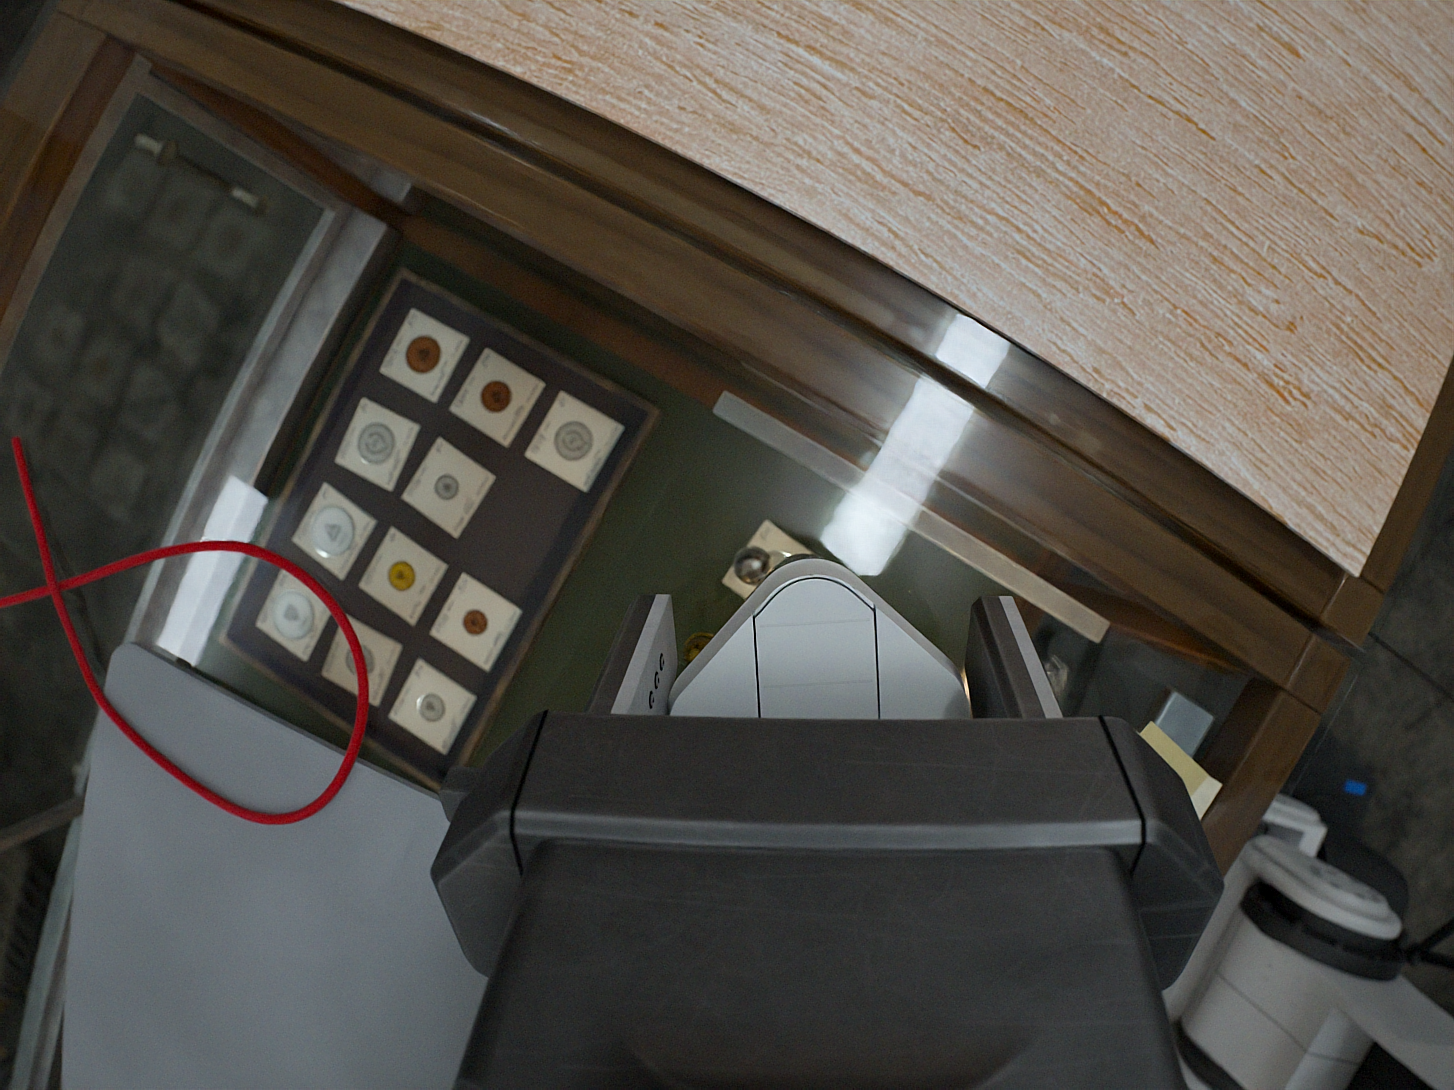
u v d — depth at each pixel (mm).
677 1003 91
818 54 249
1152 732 254
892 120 249
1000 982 90
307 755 269
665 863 110
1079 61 243
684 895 105
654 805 116
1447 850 1127
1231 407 246
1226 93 240
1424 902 1133
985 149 247
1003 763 118
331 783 265
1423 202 236
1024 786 114
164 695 272
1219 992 543
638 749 126
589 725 131
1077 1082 78
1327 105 237
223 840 273
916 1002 89
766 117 251
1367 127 237
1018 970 91
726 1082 79
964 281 250
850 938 98
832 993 91
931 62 247
